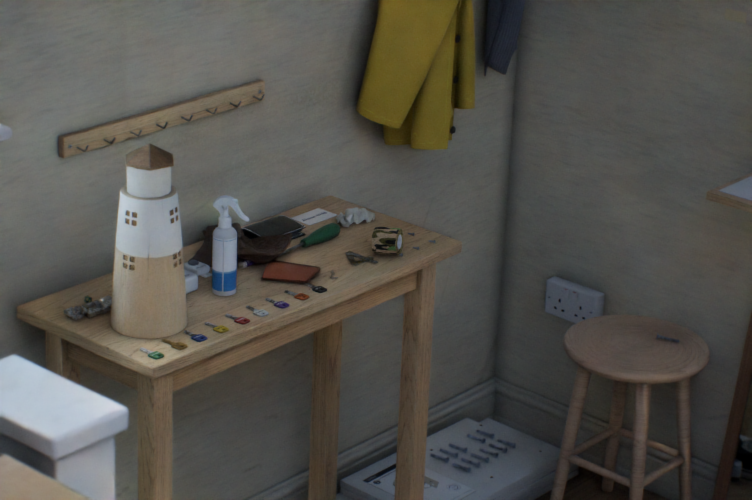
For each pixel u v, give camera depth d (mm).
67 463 2287
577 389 4391
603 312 4661
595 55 4482
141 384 3497
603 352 4321
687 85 4341
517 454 4658
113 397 3921
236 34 3895
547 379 4832
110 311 3614
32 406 2315
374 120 4177
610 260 4607
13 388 2356
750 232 4333
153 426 3506
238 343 3559
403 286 3972
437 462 4606
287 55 4025
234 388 4194
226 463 4244
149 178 3430
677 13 4309
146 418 3513
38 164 3599
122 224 3466
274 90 4025
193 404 4109
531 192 4710
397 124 4191
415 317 4030
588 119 4542
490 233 4755
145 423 3519
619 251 4583
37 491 2113
